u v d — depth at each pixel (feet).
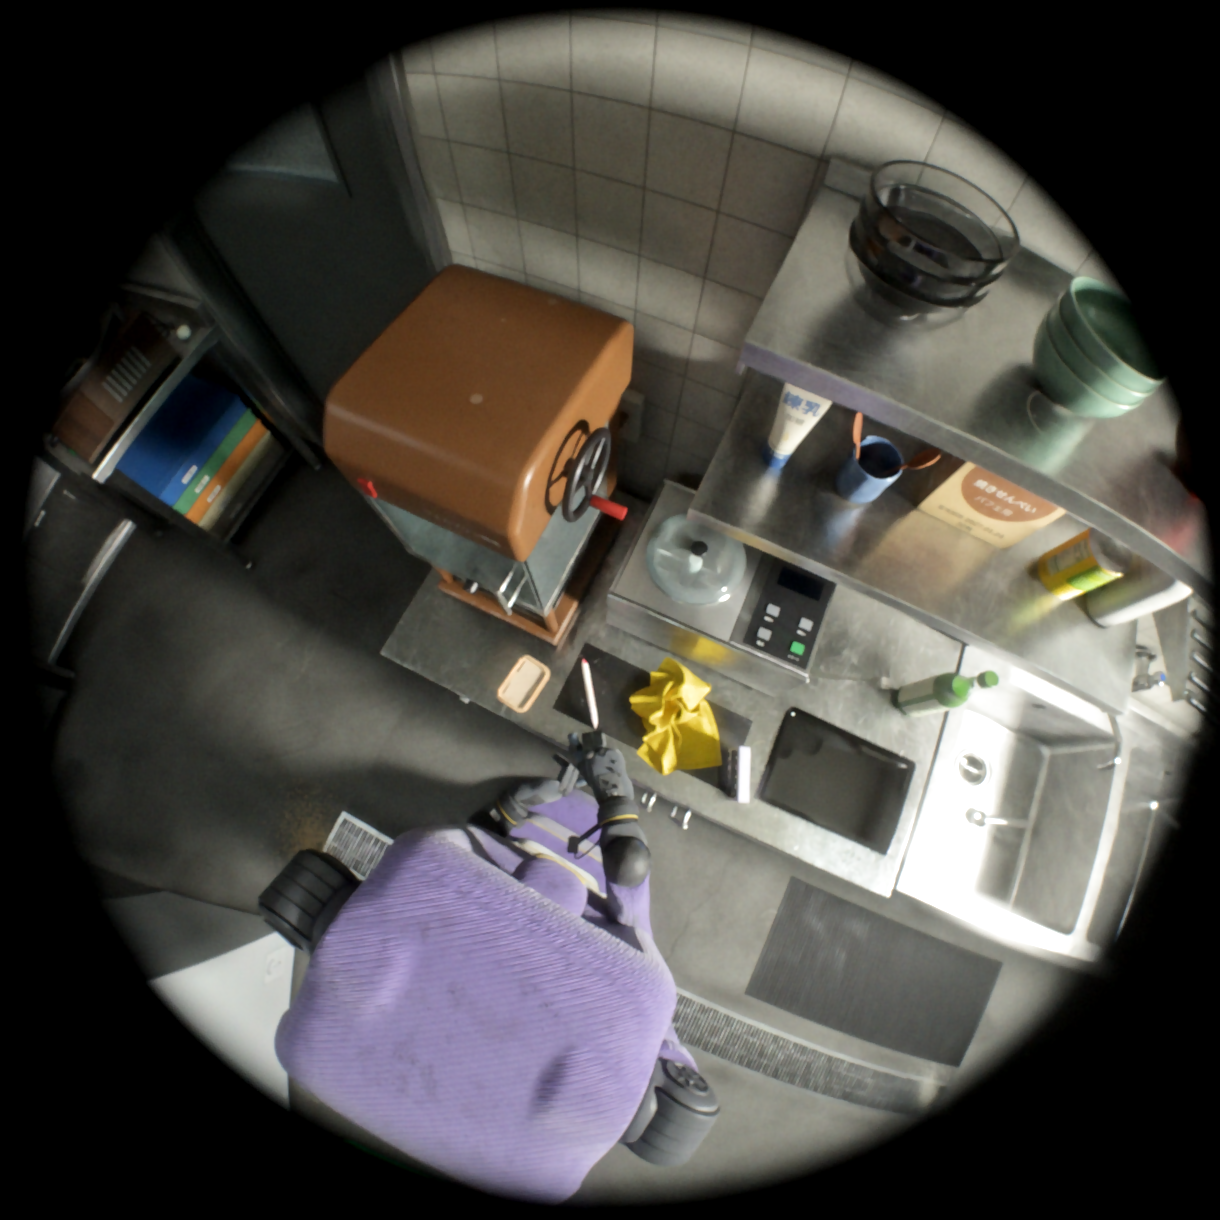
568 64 1.616
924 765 3.540
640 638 3.779
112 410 4.096
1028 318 1.496
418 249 2.830
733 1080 4.995
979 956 5.373
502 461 1.884
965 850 4.125
